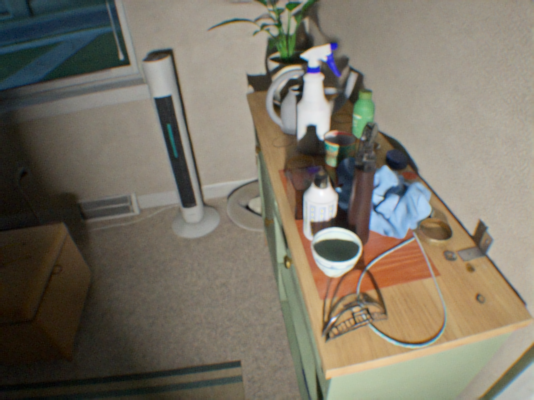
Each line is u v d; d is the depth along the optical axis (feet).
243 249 5.757
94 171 6.222
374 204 2.250
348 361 1.501
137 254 5.831
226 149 6.363
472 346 1.720
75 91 5.433
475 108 1.879
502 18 1.532
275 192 2.556
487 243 1.861
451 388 2.148
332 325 1.658
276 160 2.906
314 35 4.923
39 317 3.633
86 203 6.557
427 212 2.146
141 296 5.109
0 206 6.349
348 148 2.621
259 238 5.935
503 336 1.723
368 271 1.902
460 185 2.154
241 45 5.224
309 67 2.527
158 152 6.191
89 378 4.058
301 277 1.914
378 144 2.930
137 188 6.604
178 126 5.087
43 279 3.847
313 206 1.965
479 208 1.989
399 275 1.858
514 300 1.643
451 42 1.971
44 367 4.202
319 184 1.911
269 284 5.141
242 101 5.822
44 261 3.999
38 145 5.706
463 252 1.935
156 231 6.270
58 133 5.638
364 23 3.169
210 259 5.630
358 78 3.597
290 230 2.222
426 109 2.414
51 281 4.033
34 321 3.551
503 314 1.588
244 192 6.404
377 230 2.070
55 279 4.136
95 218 6.617
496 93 1.685
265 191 4.388
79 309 4.628
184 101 5.669
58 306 4.089
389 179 2.256
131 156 6.155
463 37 1.851
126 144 5.991
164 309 4.900
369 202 1.856
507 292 1.687
